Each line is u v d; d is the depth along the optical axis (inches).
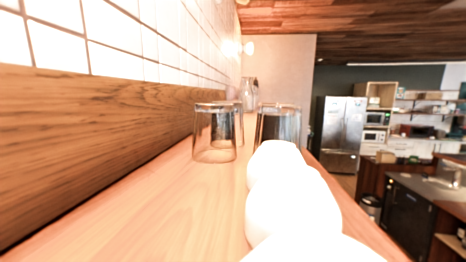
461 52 129.32
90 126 7.63
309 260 2.47
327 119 165.25
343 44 108.01
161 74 15.58
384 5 62.27
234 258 4.78
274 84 94.89
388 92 167.41
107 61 9.88
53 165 6.13
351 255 2.58
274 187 4.94
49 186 5.94
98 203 7.00
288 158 7.49
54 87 6.56
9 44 6.13
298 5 61.98
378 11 66.14
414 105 180.13
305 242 2.77
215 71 36.26
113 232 5.58
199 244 5.19
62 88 6.81
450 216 76.71
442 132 167.90
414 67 175.36
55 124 6.38
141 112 11.10
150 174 9.52
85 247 5.07
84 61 8.60
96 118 7.97
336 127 165.60
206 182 8.81
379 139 167.35
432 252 79.99
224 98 41.26
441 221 77.42
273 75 94.19
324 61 163.64
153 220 6.12
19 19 6.36
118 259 4.71
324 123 166.14
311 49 90.23
